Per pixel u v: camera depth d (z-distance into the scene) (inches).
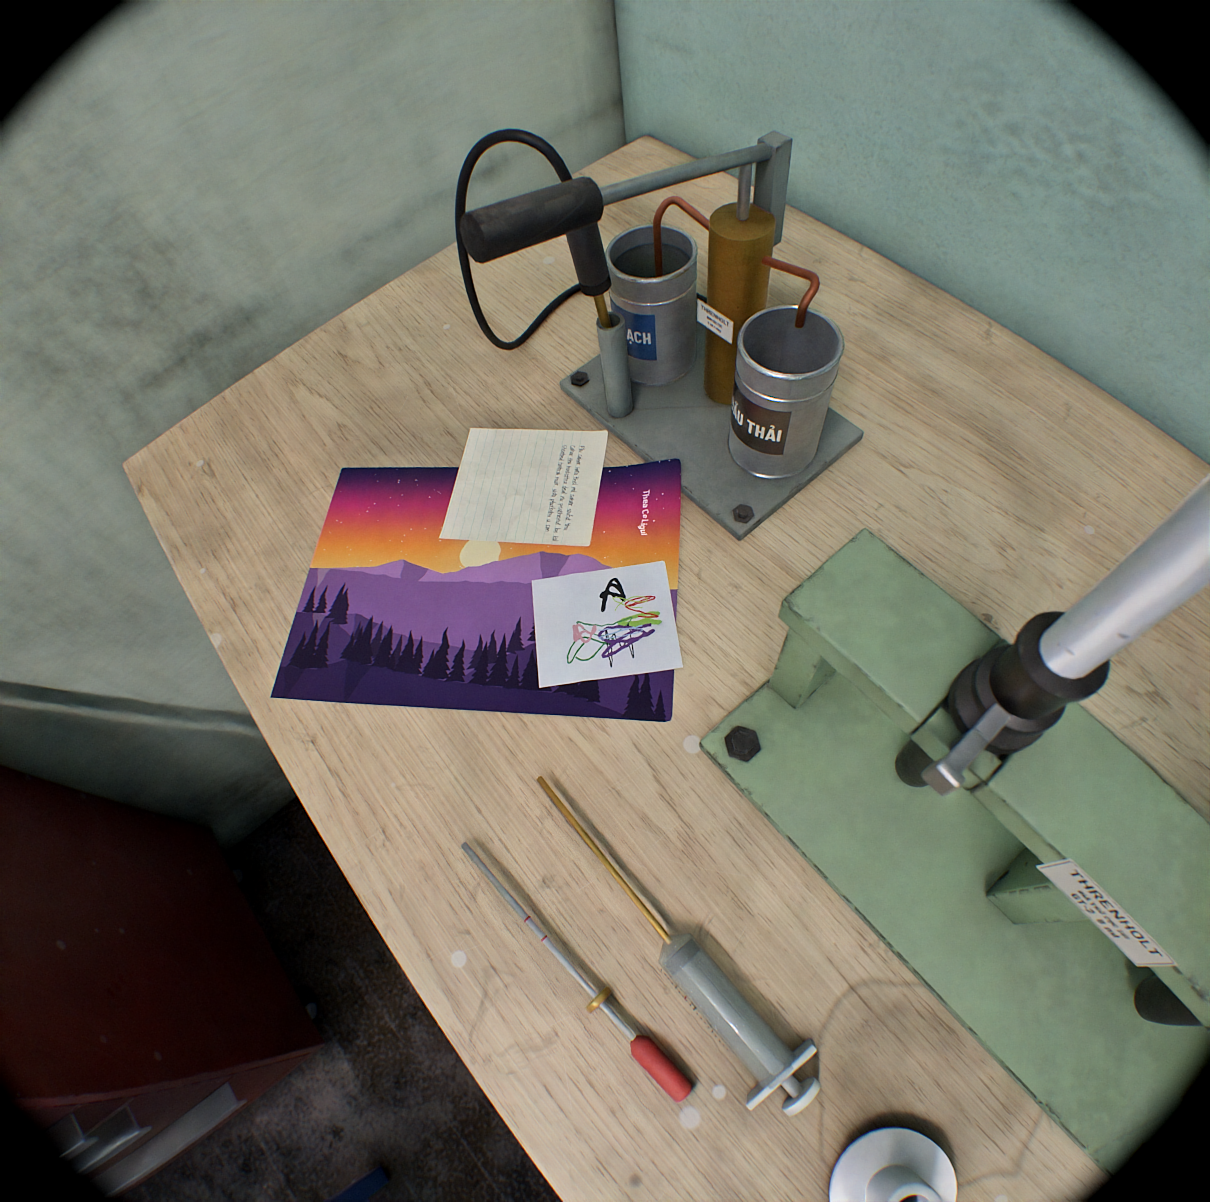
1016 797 10.29
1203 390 17.72
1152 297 17.37
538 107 27.63
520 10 23.98
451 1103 42.50
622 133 31.38
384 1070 43.82
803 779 15.88
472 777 17.32
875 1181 11.68
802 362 18.72
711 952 14.87
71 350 21.97
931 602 11.95
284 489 22.51
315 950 47.95
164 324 23.75
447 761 17.59
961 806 15.14
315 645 19.60
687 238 19.09
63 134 17.20
